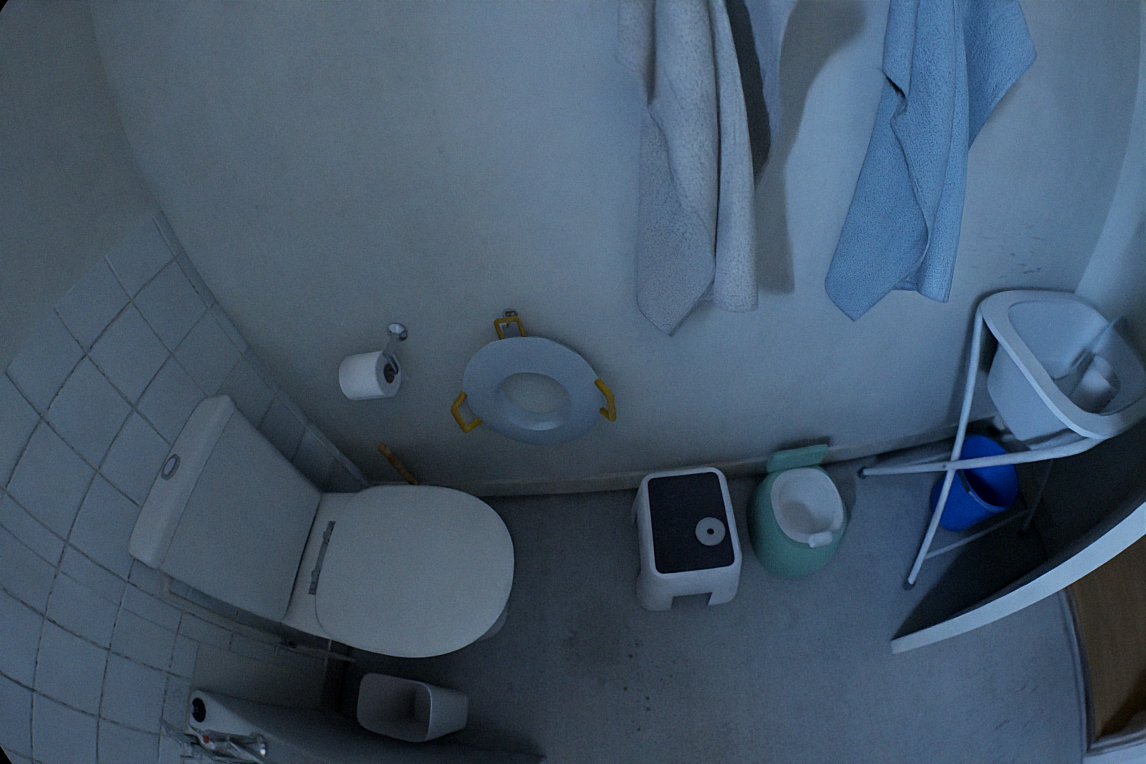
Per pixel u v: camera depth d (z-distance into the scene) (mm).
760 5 289
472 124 481
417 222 593
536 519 1193
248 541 583
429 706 801
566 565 1075
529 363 761
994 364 545
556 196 569
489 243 628
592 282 687
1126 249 305
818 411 961
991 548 763
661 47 337
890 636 725
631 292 702
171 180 446
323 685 766
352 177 523
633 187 557
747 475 1178
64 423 273
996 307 509
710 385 884
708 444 1064
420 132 483
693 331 767
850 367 835
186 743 191
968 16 202
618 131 493
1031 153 359
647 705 767
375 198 555
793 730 637
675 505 933
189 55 289
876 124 400
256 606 554
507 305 724
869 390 899
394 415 976
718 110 366
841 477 1102
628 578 1022
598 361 830
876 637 738
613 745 703
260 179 496
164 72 288
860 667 697
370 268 653
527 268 666
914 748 471
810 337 770
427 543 702
